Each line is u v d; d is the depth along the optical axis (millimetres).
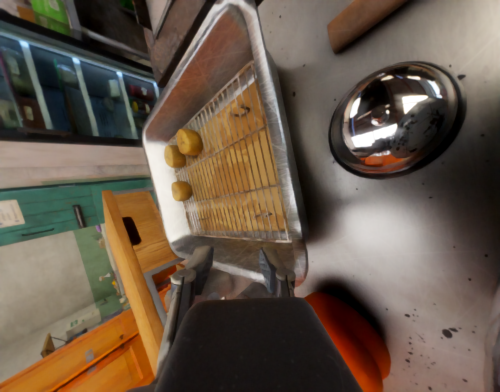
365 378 119
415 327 142
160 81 317
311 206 183
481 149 102
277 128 119
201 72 187
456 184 111
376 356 135
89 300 3190
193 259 100
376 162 106
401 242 137
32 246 2757
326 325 136
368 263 156
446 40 102
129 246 704
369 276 158
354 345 129
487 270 109
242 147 226
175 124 288
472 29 95
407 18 111
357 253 161
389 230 140
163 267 728
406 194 129
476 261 112
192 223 326
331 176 163
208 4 204
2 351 2388
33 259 2752
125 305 2106
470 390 127
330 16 138
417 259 132
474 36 96
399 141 94
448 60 103
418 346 143
